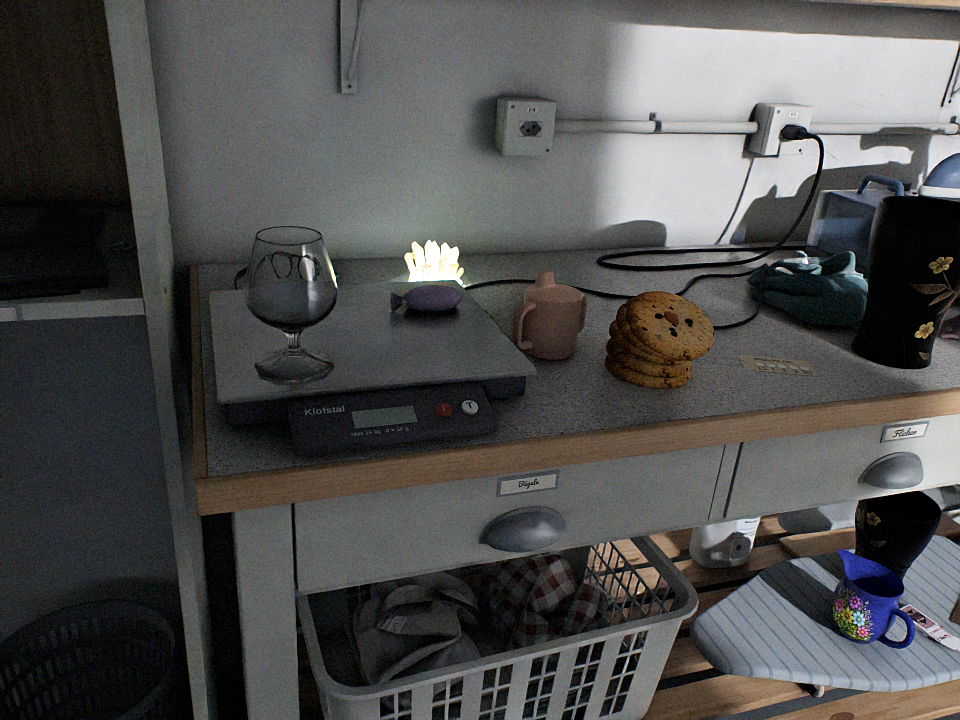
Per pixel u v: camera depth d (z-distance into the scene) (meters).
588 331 1.069
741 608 1.439
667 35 1.309
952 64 1.521
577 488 0.874
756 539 1.784
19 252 0.879
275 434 0.772
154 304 0.826
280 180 1.206
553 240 1.404
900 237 0.957
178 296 1.231
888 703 1.374
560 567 1.300
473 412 0.787
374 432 0.750
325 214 1.251
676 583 1.256
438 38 1.195
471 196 1.320
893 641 1.337
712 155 1.432
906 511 1.494
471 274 1.258
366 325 0.922
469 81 1.238
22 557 1.332
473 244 1.358
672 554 1.714
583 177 1.371
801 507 1.044
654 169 1.407
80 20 1.029
